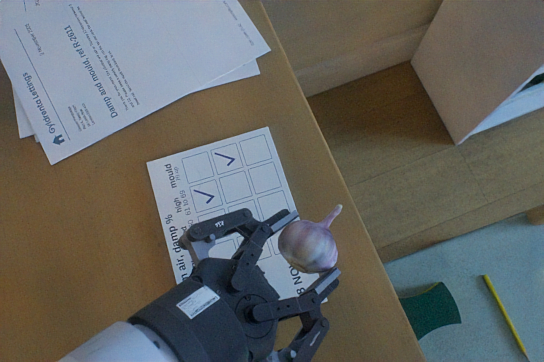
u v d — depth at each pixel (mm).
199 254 341
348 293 492
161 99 554
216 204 514
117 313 487
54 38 578
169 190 518
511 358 742
